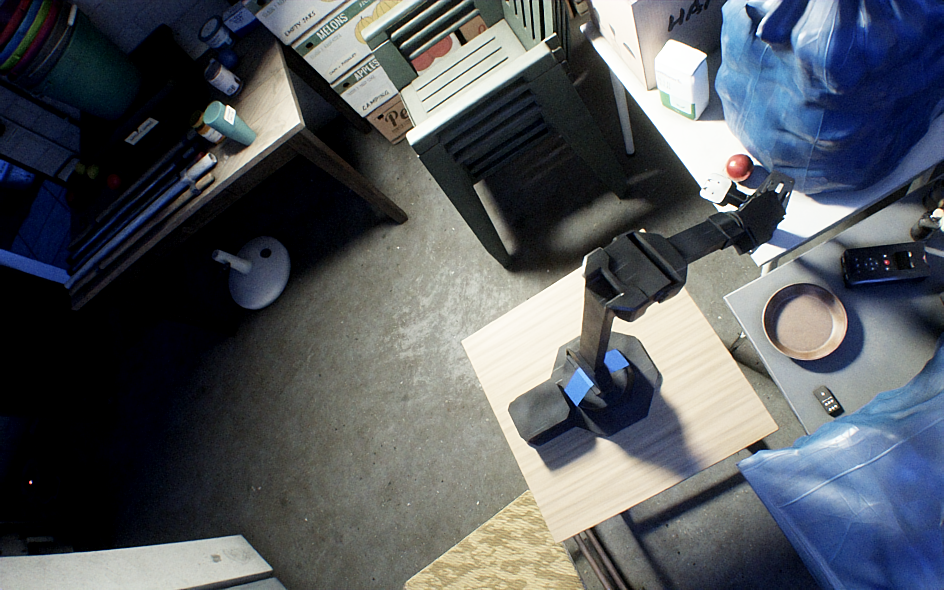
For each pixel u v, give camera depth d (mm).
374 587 1929
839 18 652
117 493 2634
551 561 1282
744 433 915
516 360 1122
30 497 2787
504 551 1334
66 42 1427
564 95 1402
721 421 935
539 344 1111
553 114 1453
